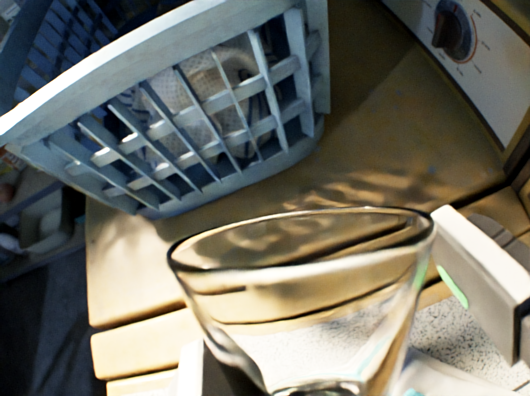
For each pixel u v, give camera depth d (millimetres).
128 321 412
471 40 327
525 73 263
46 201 1652
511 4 246
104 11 589
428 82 428
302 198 404
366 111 433
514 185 332
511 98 300
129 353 375
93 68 190
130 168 490
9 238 1501
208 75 397
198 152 331
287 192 413
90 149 445
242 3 188
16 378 1428
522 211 321
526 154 309
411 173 380
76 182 314
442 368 274
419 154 388
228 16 194
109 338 390
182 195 395
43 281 1647
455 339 288
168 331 376
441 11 348
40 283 1648
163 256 420
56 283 1615
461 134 383
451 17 331
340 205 388
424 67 441
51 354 1440
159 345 371
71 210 1620
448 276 77
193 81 383
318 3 257
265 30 544
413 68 445
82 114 240
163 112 263
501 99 319
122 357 375
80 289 1556
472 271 60
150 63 223
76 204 1622
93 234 467
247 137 337
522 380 243
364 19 515
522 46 251
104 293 420
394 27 491
